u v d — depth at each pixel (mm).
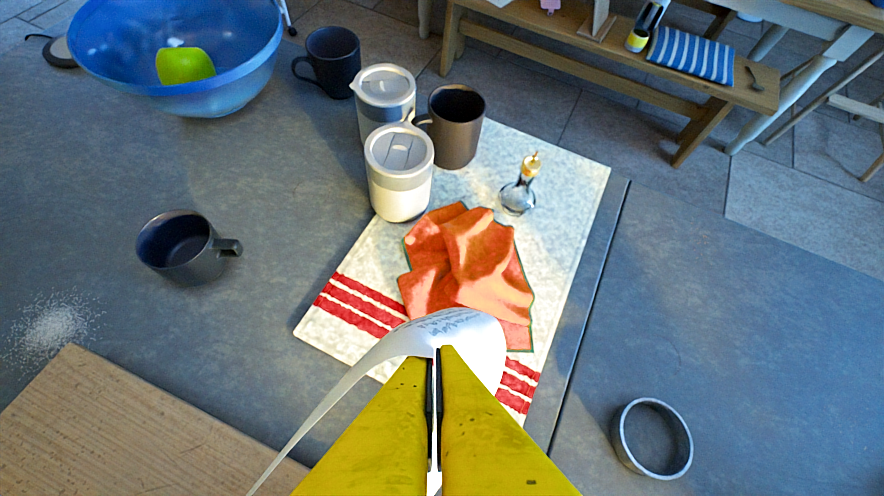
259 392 462
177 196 583
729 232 634
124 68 621
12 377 448
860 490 463
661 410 477
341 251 560
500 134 692
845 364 539
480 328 229
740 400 503
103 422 417
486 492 61
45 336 473
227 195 591
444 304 527
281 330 499
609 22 1721
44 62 695
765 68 1668
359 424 76
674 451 467
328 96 711
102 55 590
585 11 1770
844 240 1820
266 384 466
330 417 455
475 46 2309
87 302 496
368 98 545
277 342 491
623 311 550
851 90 2399
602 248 599
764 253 619
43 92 661
